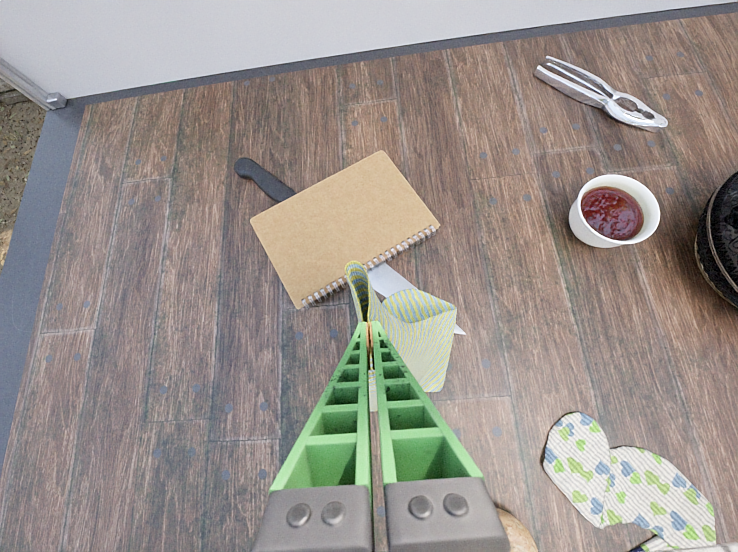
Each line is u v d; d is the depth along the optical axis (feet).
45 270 1.469
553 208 1.285
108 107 1.721
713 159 1.270
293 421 1.164
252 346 1.259
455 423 1.104
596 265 1.203
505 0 1.431
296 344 1.242
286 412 1.175
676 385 1.062
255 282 1.334
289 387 1.199
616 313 1.147
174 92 1.696
